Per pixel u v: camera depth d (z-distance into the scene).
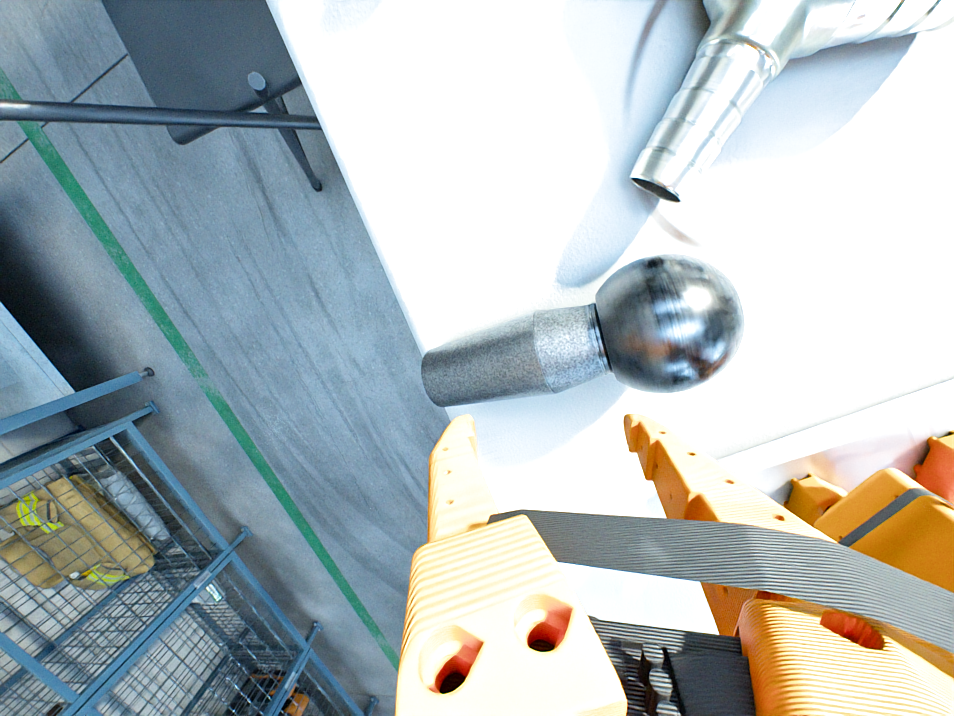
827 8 0.097
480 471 0.077
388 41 0.142
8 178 1.077
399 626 1.661
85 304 1.225
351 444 1.246
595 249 0.159
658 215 0.148
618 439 0.195
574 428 0.198
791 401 0.169
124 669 1.095
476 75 0.141
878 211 0.134
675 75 0.130
